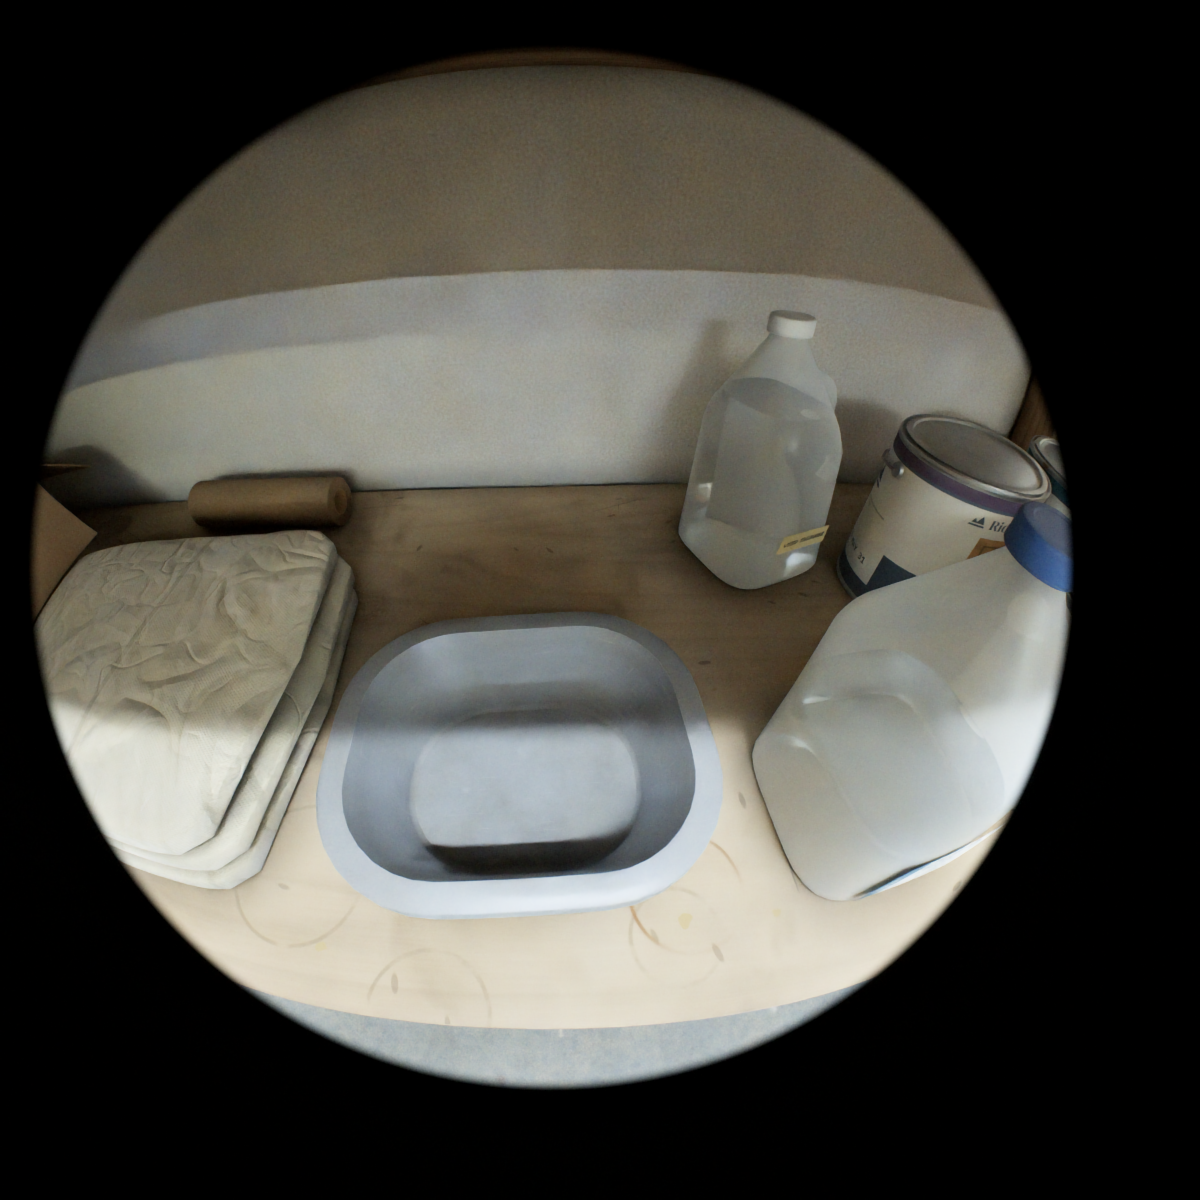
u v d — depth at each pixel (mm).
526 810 351
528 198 465
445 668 389
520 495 693
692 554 581
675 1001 255
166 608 394
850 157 413
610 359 591
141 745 293
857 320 546
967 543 388
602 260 510
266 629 378
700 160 436
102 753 284
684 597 525
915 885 290
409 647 368
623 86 387
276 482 610
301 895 304
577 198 466
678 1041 369
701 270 515
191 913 283
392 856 274
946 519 390
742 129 410
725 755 384
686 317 554
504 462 694
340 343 569
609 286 530
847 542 539
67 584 437
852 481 717
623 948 282
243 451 671
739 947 277
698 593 530
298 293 524
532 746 392
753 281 522
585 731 401
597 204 470
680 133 418
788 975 259
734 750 387
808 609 506
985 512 363
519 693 413
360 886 239
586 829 340
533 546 601
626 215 477
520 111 406
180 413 622
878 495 464
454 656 387
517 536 617
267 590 411
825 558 570
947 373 585
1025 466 382
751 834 334
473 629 380
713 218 476
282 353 574
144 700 320
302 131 399
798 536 483
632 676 377
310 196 451
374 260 504
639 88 387
